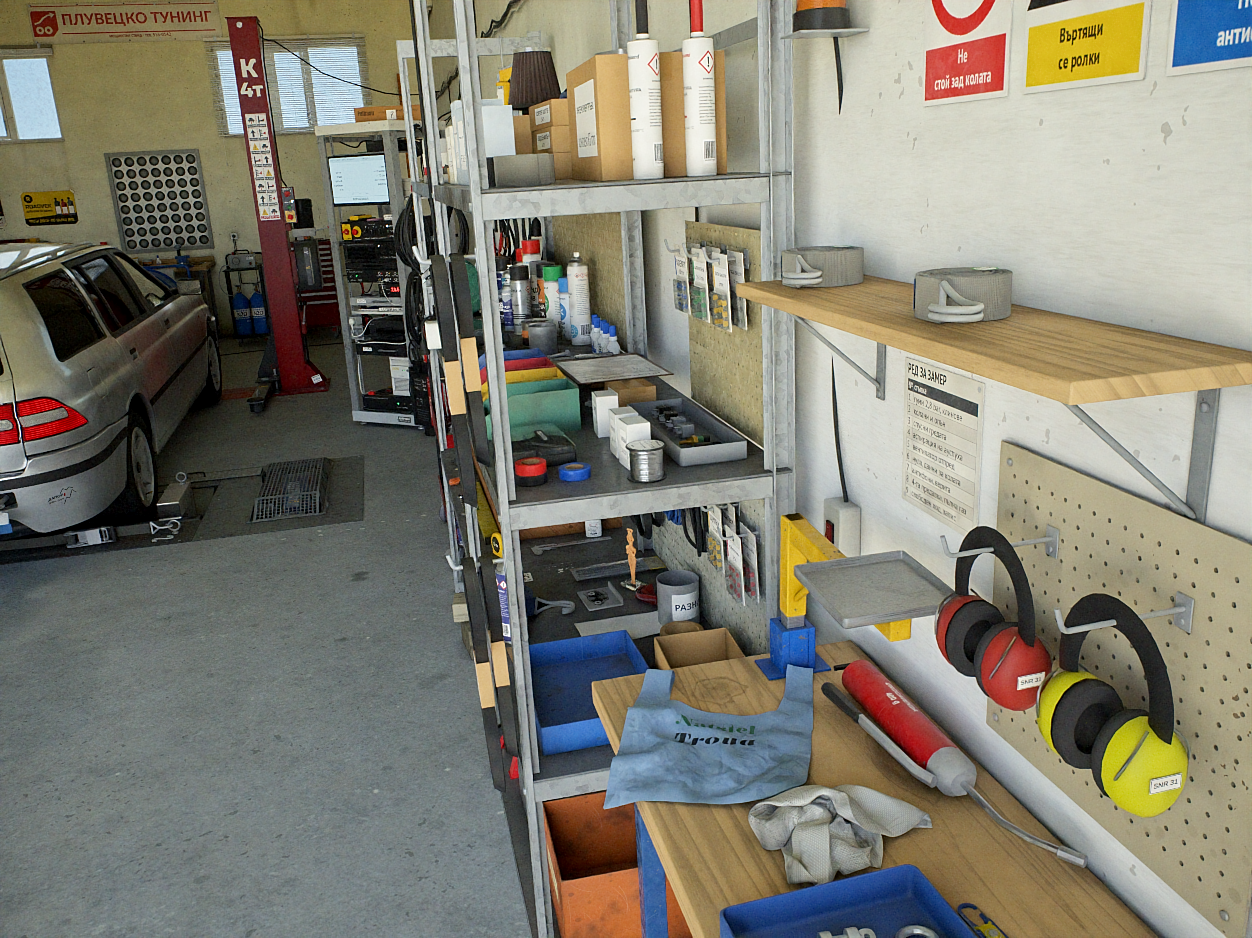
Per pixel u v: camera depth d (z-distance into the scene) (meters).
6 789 3.072
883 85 1.507
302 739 3.257
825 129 1.713
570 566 2.874
